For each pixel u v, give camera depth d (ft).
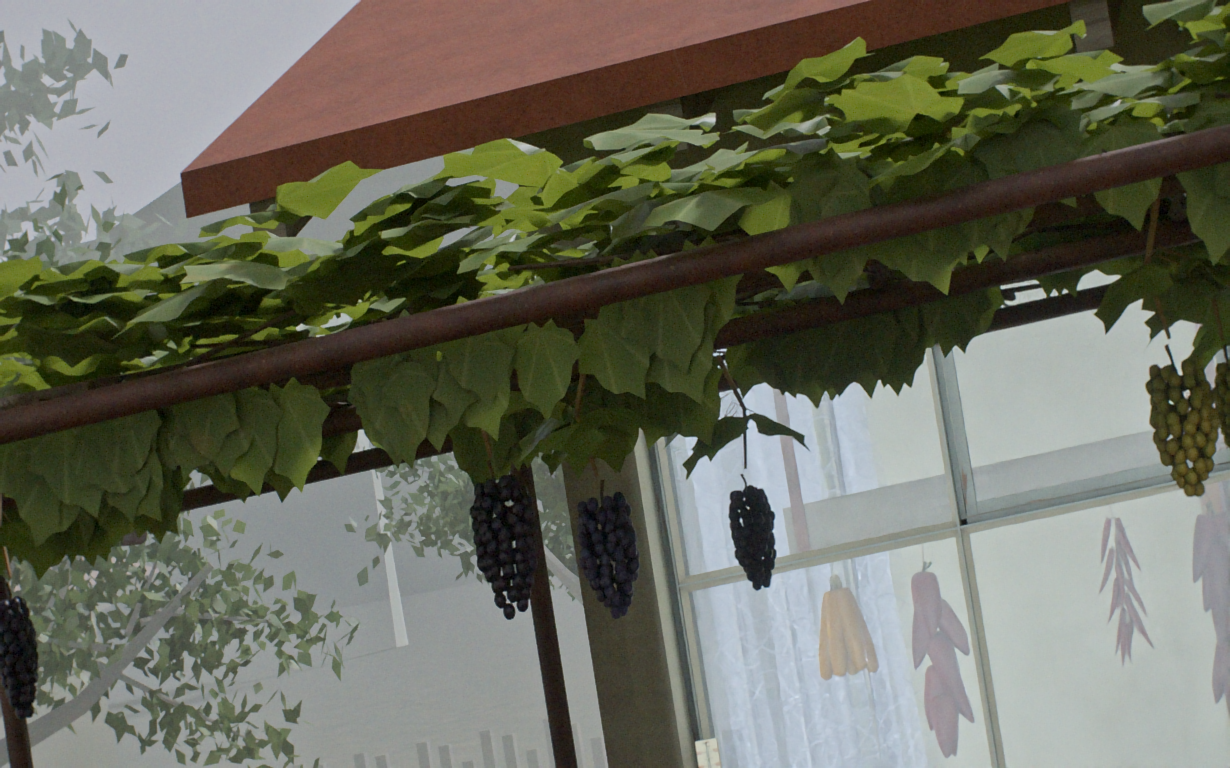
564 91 18.106
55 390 13.423
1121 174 11.491
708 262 11.859
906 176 11.931
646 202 12.220
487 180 12.502
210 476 16.341
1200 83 12.101
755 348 15.627
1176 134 12.002
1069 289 15.285
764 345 15.624
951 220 11.658
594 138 11.961
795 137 19.409
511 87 18.240
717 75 17.884
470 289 13.676
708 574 19.831
